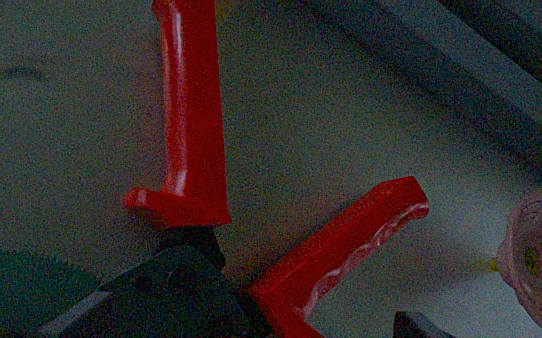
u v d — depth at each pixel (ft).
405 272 1.008
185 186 0.712
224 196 0.733
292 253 0.842
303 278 0.758
